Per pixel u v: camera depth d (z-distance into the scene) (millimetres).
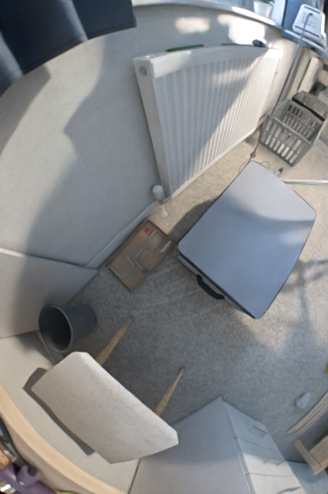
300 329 629
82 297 816
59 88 176
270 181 581
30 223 351
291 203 546
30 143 218
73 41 64
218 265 515
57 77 154
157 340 719
